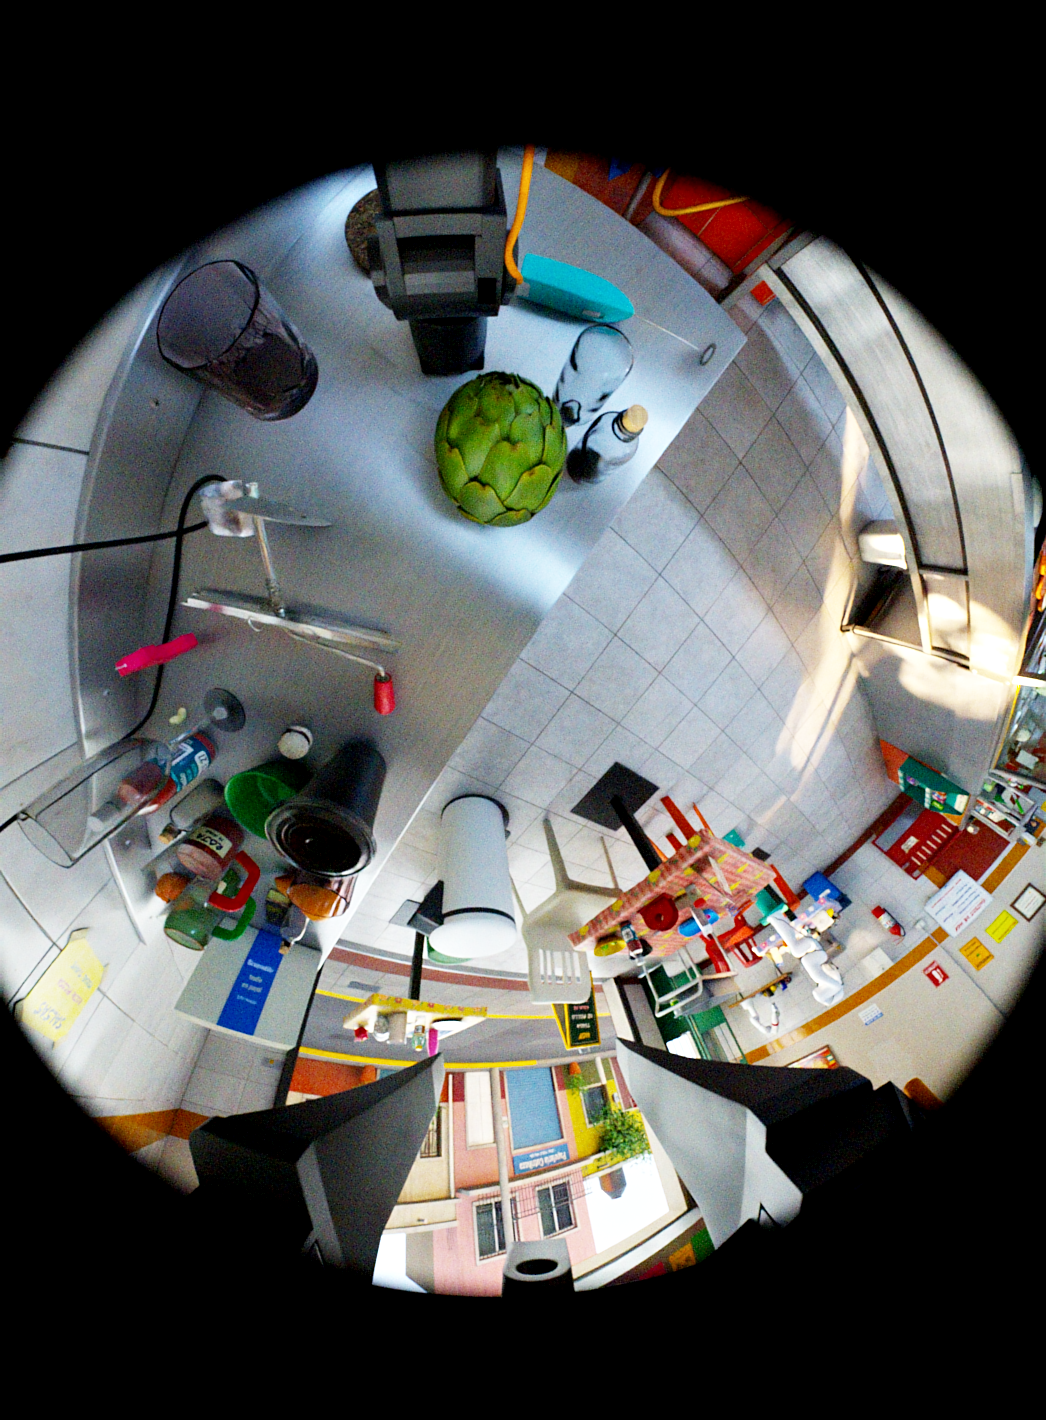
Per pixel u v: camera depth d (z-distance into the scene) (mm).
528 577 268
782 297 324
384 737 325
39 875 154
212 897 287
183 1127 605
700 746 1598
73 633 149
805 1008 2362
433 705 316
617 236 119
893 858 2337
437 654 291
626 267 136
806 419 834
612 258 132
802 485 981
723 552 1113
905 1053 1251
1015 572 338
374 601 260
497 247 68
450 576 259
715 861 846
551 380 189
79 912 218
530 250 127
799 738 1712
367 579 250
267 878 417
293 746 280
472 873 1105
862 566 1185
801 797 2049
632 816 1526
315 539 226
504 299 109
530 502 179
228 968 397
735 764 1716
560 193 94
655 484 969
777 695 1511
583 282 133
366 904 1912
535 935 1437
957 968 1282
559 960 2747
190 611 230
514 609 280
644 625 1233
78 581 134
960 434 262
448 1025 1408
